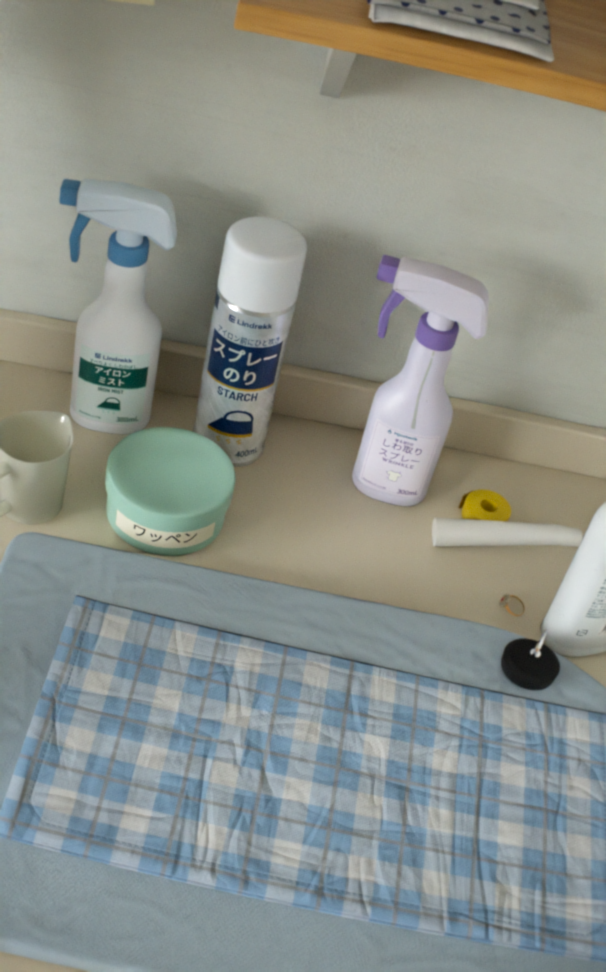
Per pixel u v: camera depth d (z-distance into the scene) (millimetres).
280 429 1125
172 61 931
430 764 849
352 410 1127
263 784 814
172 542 975
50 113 969
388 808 816
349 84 932
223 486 986
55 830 758
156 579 934
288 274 950
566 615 955
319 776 826
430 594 1009
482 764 856
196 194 1010
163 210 942
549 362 1091
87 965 705
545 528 1045
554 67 720
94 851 752
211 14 903
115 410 1057
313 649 912
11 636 869
